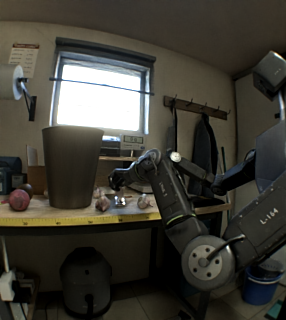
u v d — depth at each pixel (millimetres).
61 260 1172
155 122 1426
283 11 745
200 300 794
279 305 896
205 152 1432
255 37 1098
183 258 274
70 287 871
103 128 1364
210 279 229
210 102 1652
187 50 1447
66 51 1139
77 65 1278
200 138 1467
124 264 1358
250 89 1548
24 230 479
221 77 1717
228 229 260
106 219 542
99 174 1269
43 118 1111
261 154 482
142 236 1410
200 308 782
